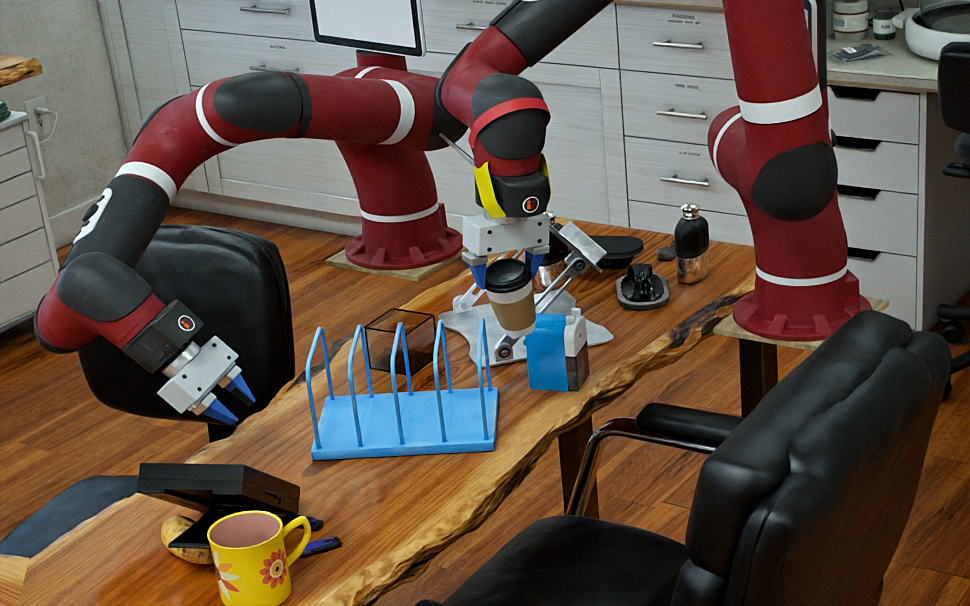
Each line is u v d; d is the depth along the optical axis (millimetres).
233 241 2797
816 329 2549
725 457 1871
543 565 2487
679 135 4327
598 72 4385
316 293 4836
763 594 1872
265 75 2438
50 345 2252
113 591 2070
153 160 2445
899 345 2137
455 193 4835
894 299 4231
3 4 5029
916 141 4021
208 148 2459
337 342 2718
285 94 2435
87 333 2218
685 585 1955
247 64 5070
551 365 2466
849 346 2101
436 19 4606
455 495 2221
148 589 2068
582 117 4480
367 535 2145
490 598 2421
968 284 4458
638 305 2724
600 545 2531
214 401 2196
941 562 3298
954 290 4373
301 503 2234
